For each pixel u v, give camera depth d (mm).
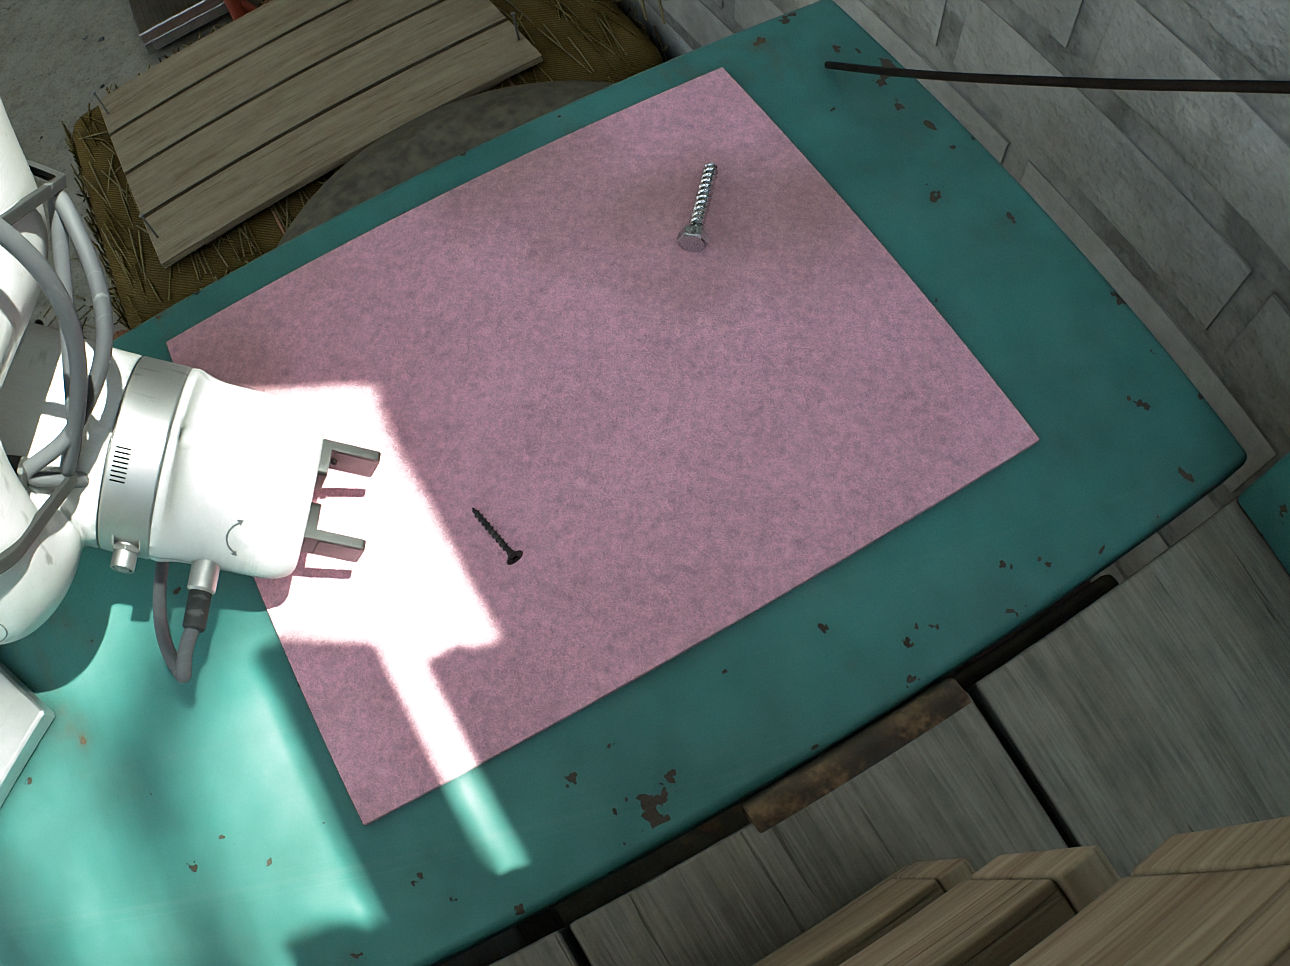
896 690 380
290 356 455
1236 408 588
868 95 497
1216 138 486
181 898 365
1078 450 413
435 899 361
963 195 468
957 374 427
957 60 675
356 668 395
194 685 400
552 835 368
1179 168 532
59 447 285
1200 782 352
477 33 1106
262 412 359
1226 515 394
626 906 355
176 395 331
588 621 396
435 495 422
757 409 427
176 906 363
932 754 368
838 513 406
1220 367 589
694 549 405
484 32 1101
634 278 457
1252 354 548
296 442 359
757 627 394
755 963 324
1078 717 367
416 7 1130
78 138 1149
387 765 379
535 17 1145
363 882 365
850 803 363
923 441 416
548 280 460
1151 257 597
